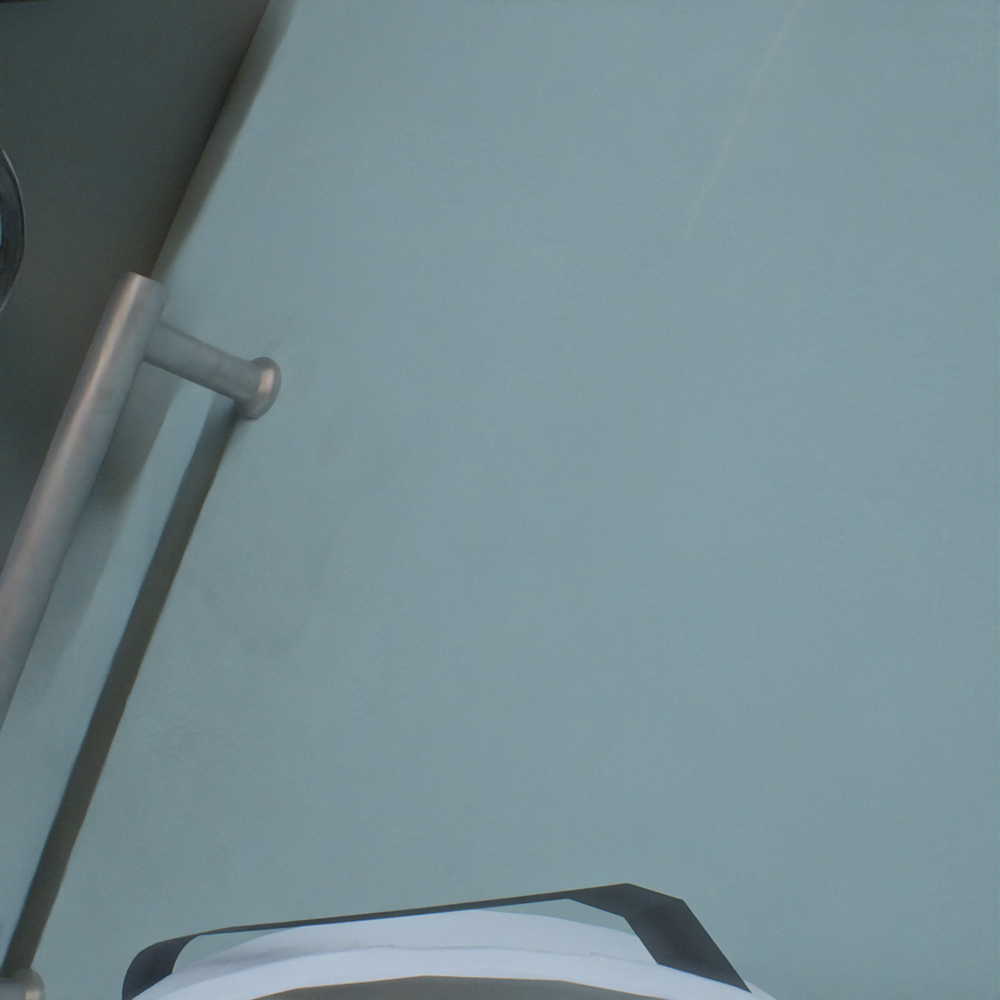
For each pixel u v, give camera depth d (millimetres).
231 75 392
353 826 284
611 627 257
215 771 315
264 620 318
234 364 331
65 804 349
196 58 383
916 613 220
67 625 368
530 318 291
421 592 290
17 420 375
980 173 233
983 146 234
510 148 309
